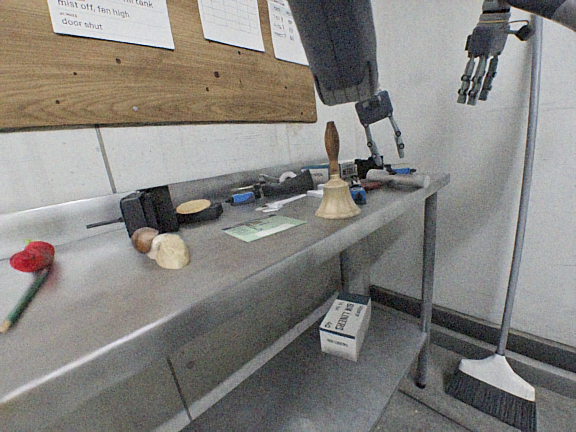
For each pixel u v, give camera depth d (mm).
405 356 792
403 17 904
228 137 697
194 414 703
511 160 789
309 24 236
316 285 1062
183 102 587
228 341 767
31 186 420
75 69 436
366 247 1310
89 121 462
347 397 681
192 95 600
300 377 767
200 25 592
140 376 587
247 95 711
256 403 695
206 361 718
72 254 377
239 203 625
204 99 623
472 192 899
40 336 174
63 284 265
